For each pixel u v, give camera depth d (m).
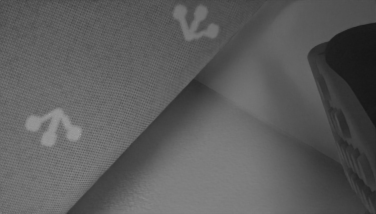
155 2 0.204
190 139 0.567
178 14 0.210
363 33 0.063
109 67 0.204
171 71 0.217
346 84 0.058
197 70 0.225
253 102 0.560
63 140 0.204
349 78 0.058
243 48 0.523
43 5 0.185
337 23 0.388
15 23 0.182
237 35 0.521
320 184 0.464
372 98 0.053
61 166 0.207
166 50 0.213
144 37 0.207
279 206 0.458
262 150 0.521
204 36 0.219
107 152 0.214
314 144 0.498
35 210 0.207
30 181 0.202
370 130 0.050
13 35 0.183
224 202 0.481
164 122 0.605
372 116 0.051
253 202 0.471
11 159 0.196
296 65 0.461
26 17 0.183
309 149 0.503
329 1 0.384
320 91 0.066
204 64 0.226
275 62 0.487
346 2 0.369
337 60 0.062
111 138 0.213
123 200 0.522
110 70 0.204
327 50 0.065
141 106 0.215
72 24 0.192
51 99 0.197
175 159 0.549
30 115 0.195
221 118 0.581
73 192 0.213
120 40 0.202
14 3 0.180
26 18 0.184
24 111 0.193
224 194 0.489
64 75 0.196
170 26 0.210
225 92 0.605
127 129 0.215
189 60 0.219
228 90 0.596
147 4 0.203
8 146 0.194
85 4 0.192
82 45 0.196
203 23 0.217
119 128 0.213
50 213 0.211
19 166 0.198
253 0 0.225
